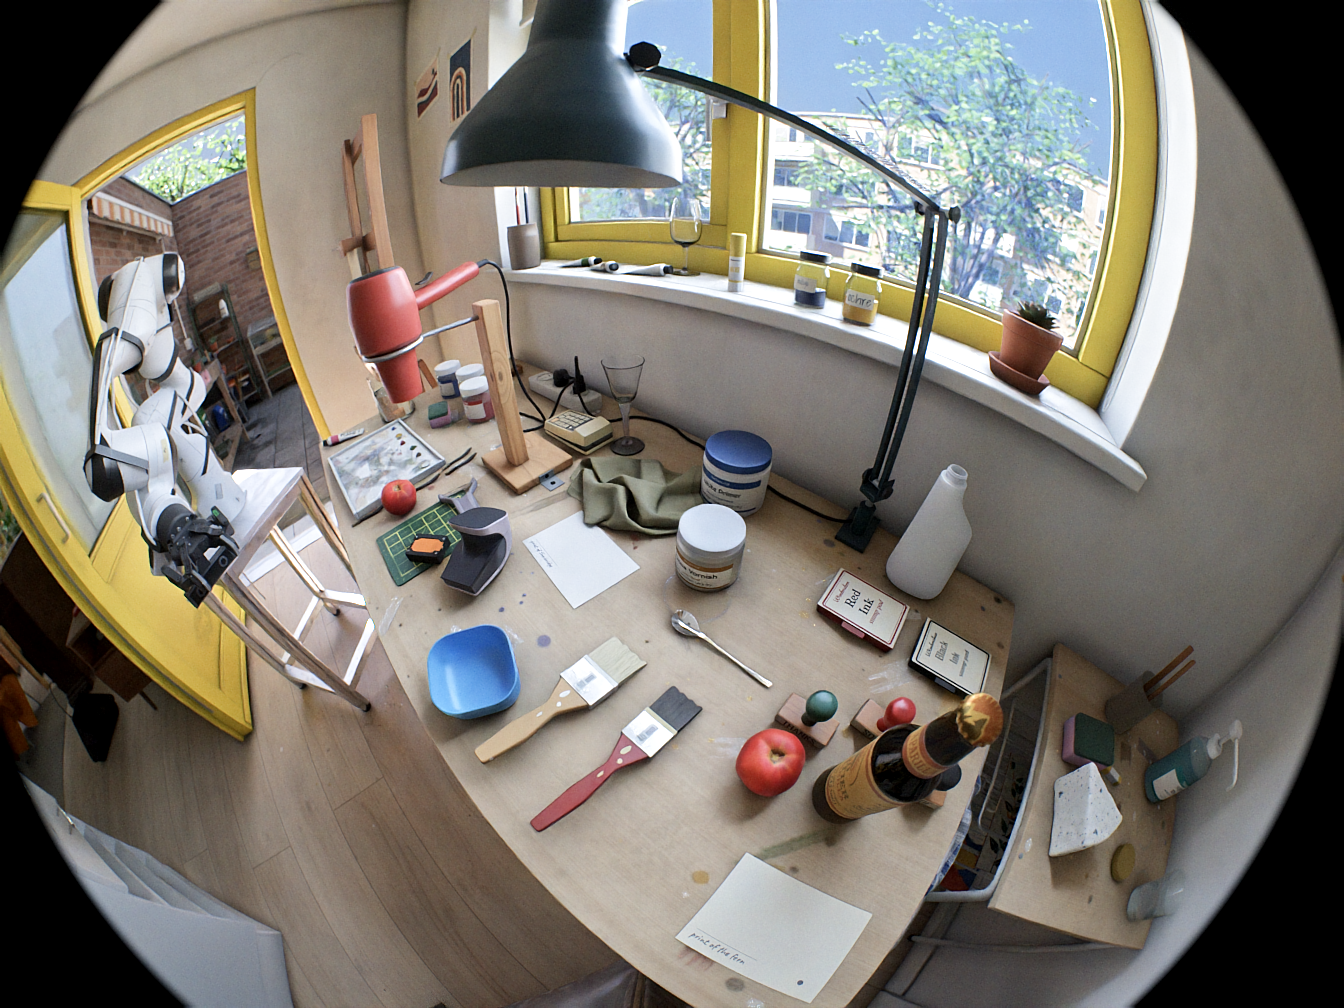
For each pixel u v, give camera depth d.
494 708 0.333
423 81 0.751
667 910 0.212
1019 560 0.422
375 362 0.396
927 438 0.468
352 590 1.324
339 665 1.057
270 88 0.408
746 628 0.447
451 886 0.589
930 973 0.270
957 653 0.375
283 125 0.570
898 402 0.409
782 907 0.205
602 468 0.643
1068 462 0.322
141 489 0.243
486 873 0.640
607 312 0.793
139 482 0.228
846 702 0.364
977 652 0.370
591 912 0.208
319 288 1.098
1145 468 0.232
